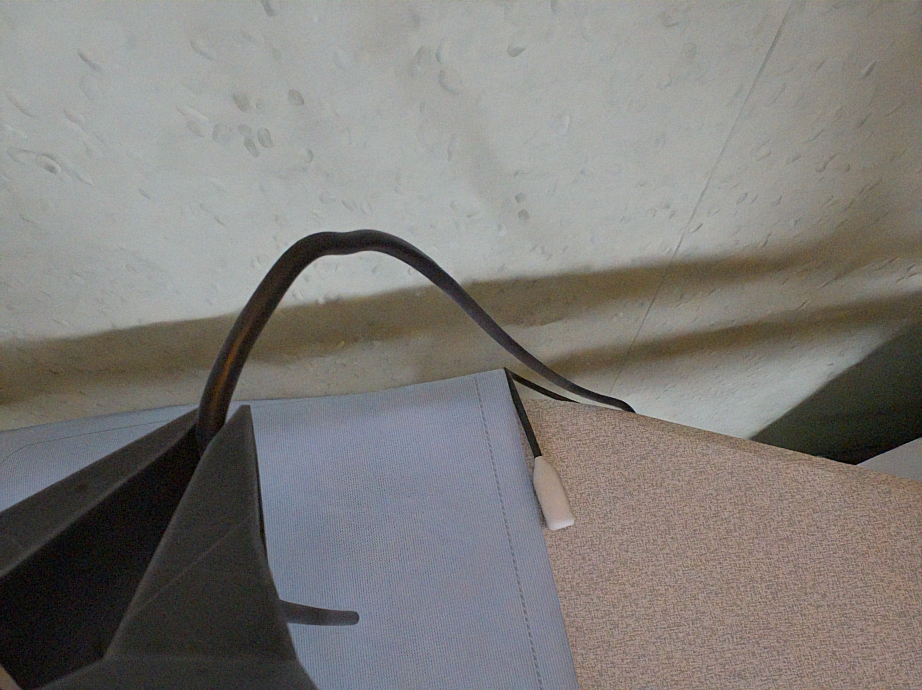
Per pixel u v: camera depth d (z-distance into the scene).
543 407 0.340
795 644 0.287
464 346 0.477
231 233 0.313
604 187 0.318
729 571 0.301
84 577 0.075
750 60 0.254
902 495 0.308
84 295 0.347
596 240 0.363
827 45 0.252
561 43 0.234
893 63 0.266
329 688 0.292
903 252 0.428
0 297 0.339
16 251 0.305
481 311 0.183
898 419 0.918
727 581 0.299
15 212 0.280
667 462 0.323
